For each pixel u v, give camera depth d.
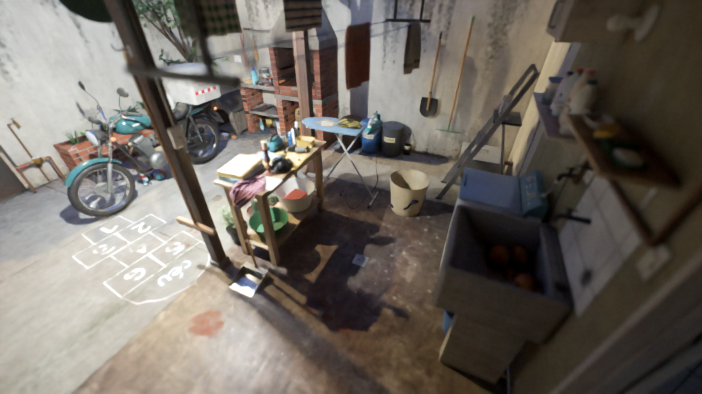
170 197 3.377
